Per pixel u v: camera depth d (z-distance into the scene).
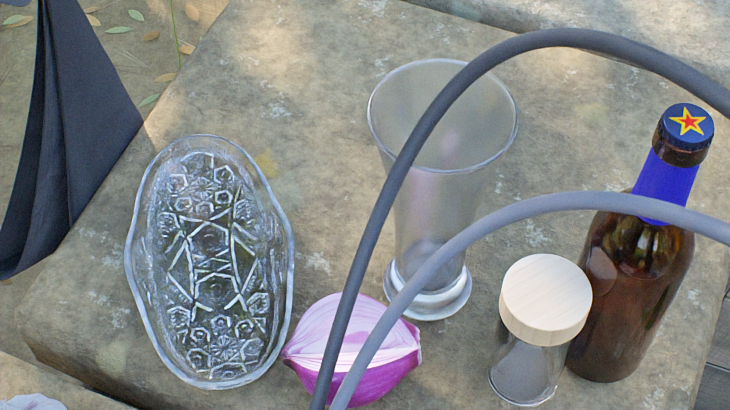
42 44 0.633
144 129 0.763
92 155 0.722
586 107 0.779
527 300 0.555
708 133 0.471
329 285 0.684
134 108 0.772
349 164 0.745
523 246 0.704
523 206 0.274
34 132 0.670
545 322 0.547
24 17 1.850
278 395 0.636
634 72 0.801
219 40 0.818
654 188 0.502
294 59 0.806
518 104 0.780
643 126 0.769
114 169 0.742
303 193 0.729
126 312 0.670
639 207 0.242
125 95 0.749
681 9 0.844
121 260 0.694
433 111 0.321
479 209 0.722
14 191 0.687
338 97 0.783
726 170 0.744
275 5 0.842
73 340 0.663
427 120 0.323
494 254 0.700
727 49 0.818
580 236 0.709
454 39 0.821
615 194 0.249
